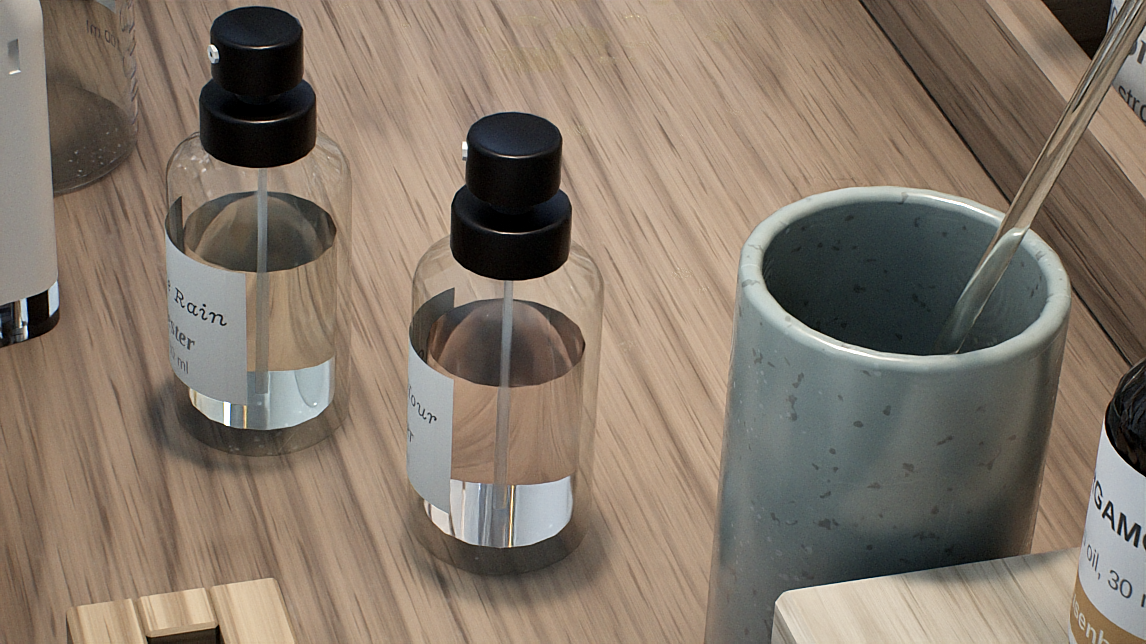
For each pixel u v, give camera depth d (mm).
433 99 724
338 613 575
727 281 669
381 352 642
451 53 741
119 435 614
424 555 589
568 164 704
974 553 523
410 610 576
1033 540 603
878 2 758
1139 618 473
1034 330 507
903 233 542
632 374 640
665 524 601
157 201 683
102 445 612
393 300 657
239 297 587
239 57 568
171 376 631
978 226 536
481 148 544
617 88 732
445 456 571
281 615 547
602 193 695
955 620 504
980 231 536
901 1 744
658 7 764
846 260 544
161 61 731
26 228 624
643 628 576
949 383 500
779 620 508
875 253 544
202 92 581
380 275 664
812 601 506
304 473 608
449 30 750
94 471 605
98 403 622
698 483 612
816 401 506
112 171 691
